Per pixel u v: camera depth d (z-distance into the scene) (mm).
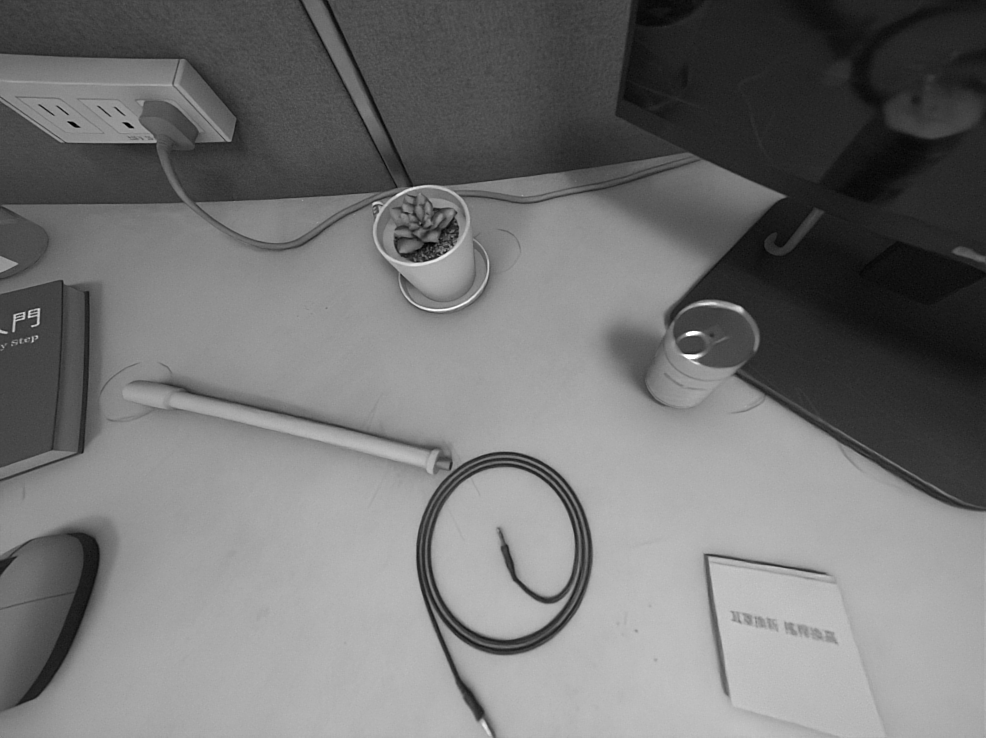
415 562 335
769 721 280
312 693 313
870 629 291
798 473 327
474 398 381
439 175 510
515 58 394
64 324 446
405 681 308
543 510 337
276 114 444
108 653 343
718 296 379
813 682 279
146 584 357
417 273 357
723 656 287
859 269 372
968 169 228
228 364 428
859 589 298
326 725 306
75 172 526
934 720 276
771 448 335
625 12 368
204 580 352
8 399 412
